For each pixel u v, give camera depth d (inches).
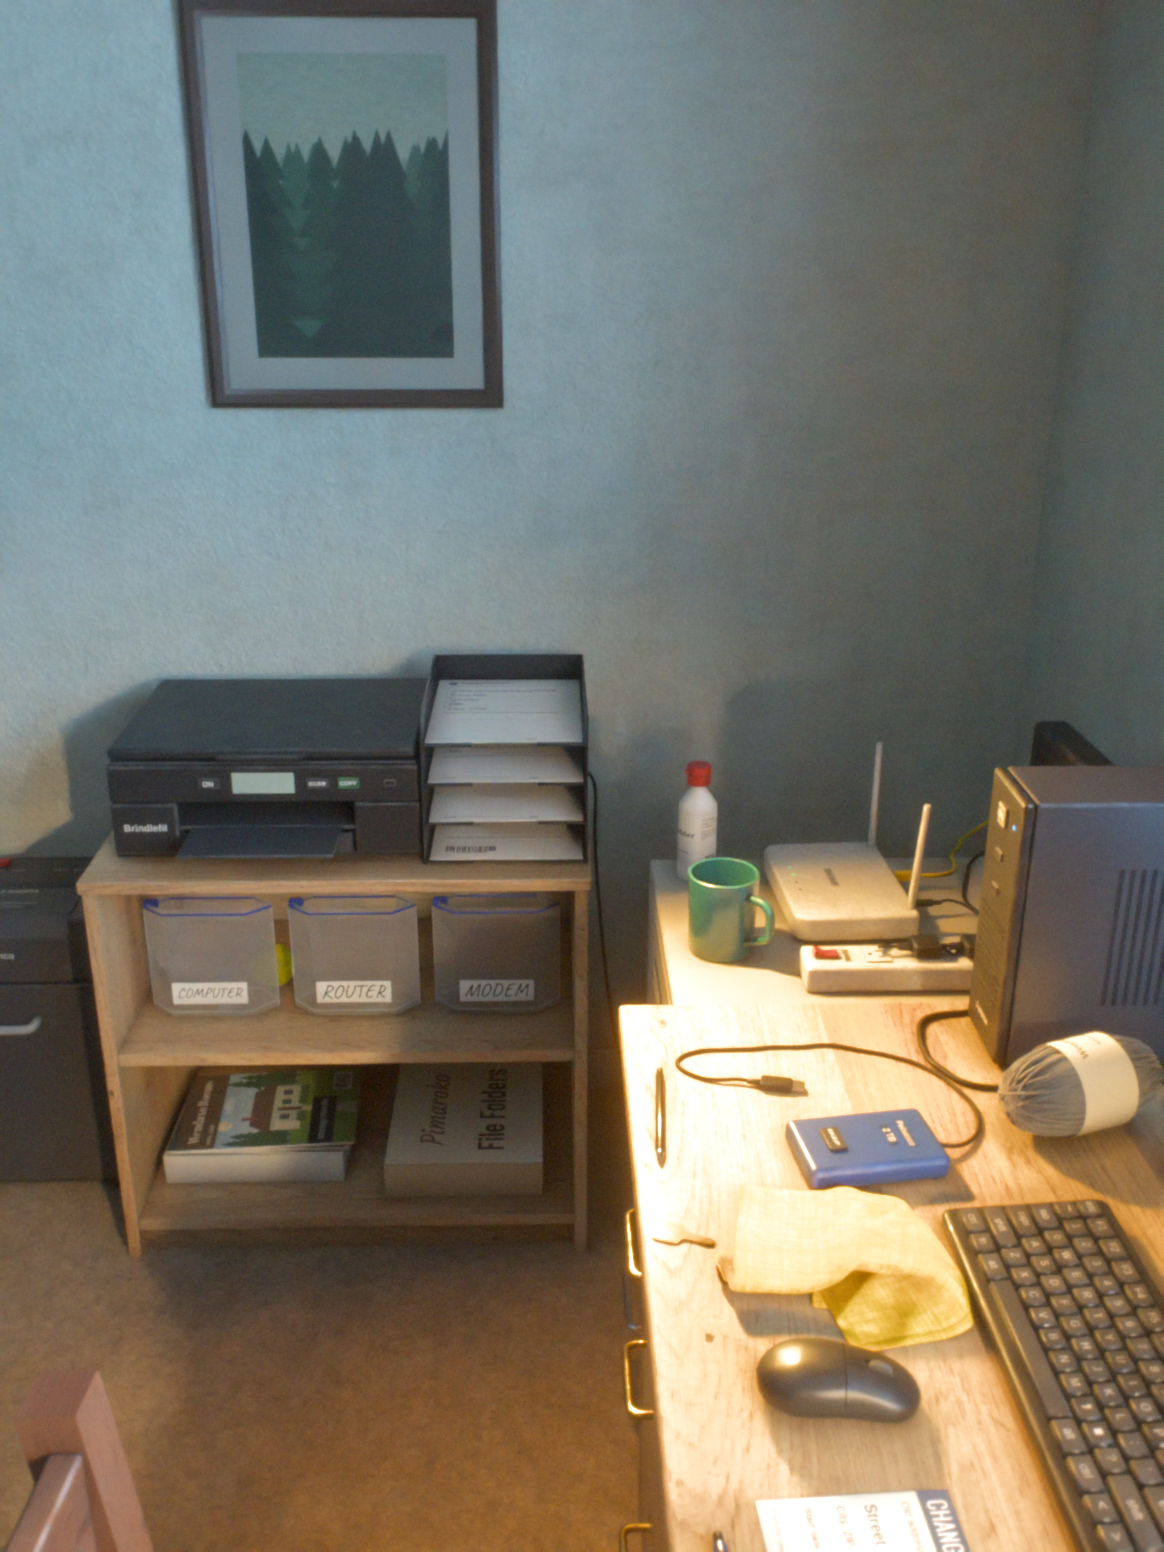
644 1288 44.37
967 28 82.04
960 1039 57.27
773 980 63.52
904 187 84.94
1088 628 84.16
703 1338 42.17
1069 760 67.29
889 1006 59.59
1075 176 84.99
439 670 89.90
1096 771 54.28
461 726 81.97
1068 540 87.29
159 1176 91.84
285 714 84.86
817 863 71.37
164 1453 75.06
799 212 85.27
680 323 87.31
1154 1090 51.02
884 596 93.69
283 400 87.49
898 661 95.29
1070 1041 51.18
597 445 89.75
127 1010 85.92
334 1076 97.77
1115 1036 51.74
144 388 87.77
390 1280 87.14
